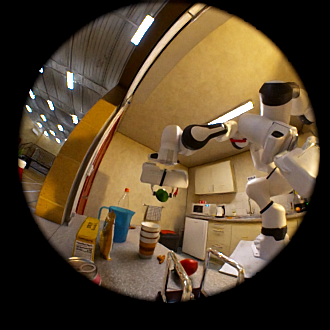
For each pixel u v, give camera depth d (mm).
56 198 233
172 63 506
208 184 2094
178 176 380
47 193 210
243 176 1760
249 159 1789
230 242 960
